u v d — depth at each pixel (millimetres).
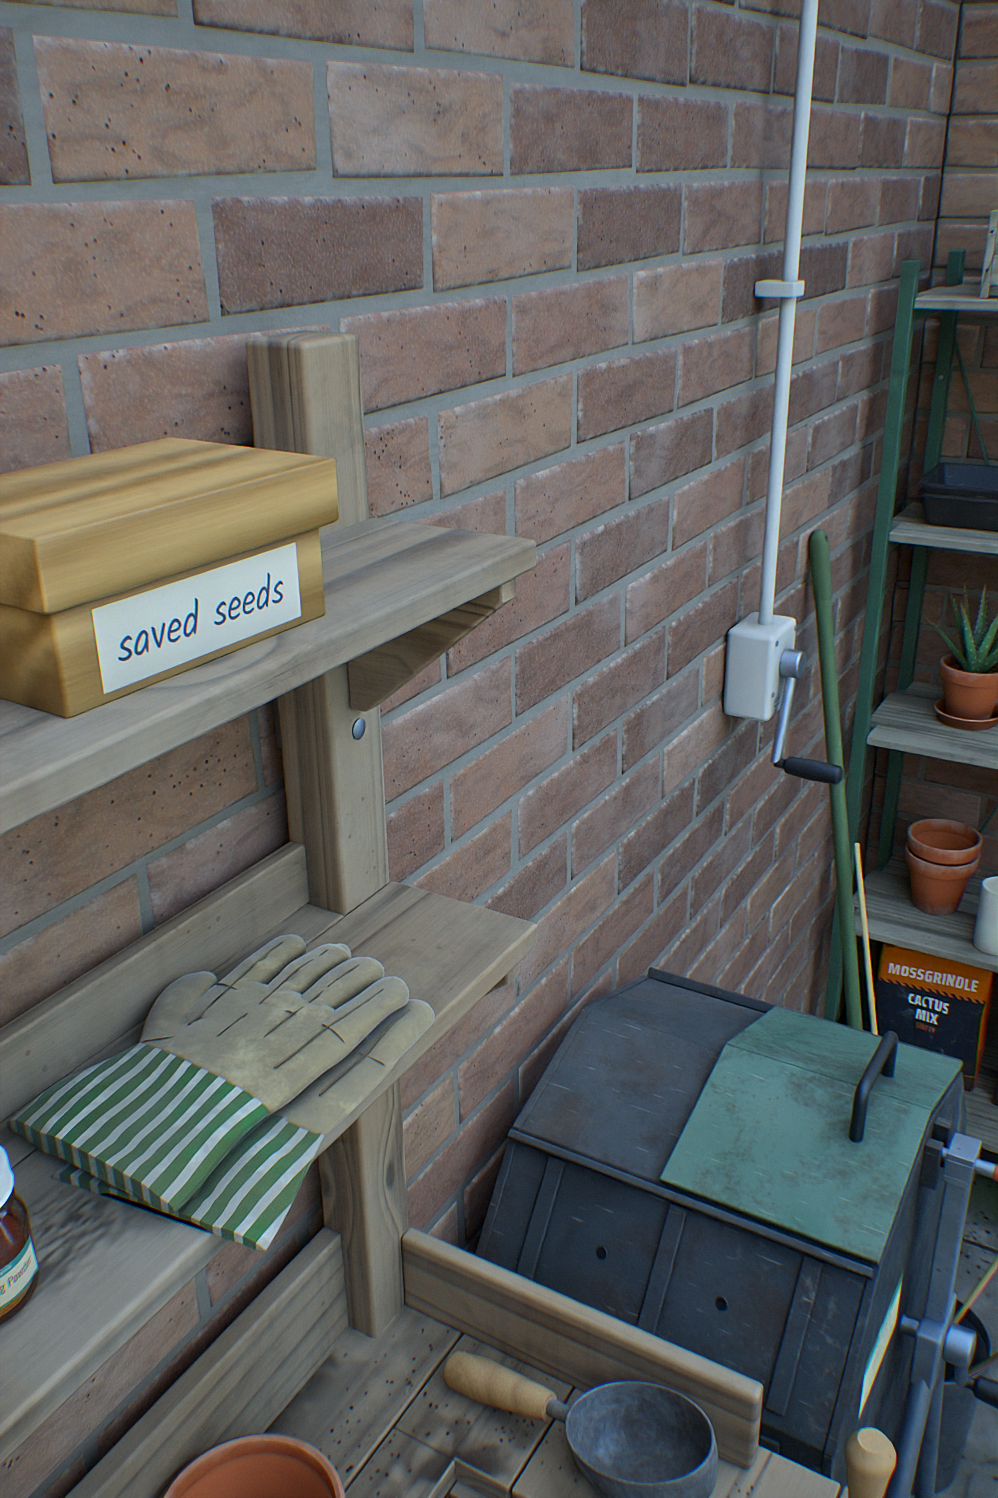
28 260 635
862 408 1921
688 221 1276
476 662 1088
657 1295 1137
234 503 553
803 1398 1071
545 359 1089
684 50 1195
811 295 1631
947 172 2052
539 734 1217
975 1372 1695
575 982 1410
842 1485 1124
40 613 490
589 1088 1254
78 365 675
